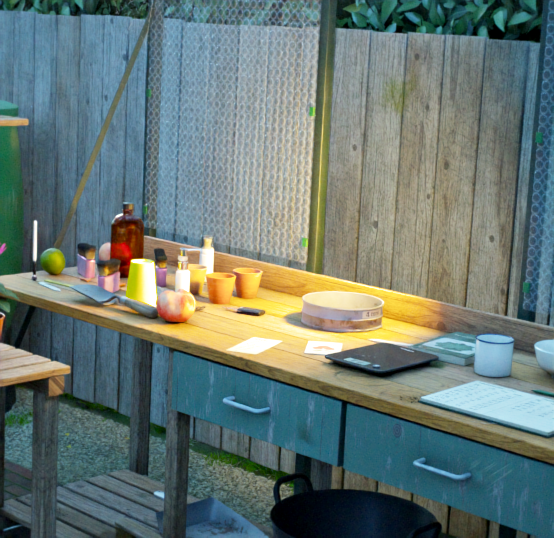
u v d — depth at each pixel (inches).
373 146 170.67
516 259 157.36
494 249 159.33
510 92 155.59
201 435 198.86
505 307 159.27
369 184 171.75
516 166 156.10
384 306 136.72
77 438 203.56
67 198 215.60
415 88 165.15
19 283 144.51
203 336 125.04
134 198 204.09
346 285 140.00
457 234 162.87
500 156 157.43
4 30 222.88
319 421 112.58
